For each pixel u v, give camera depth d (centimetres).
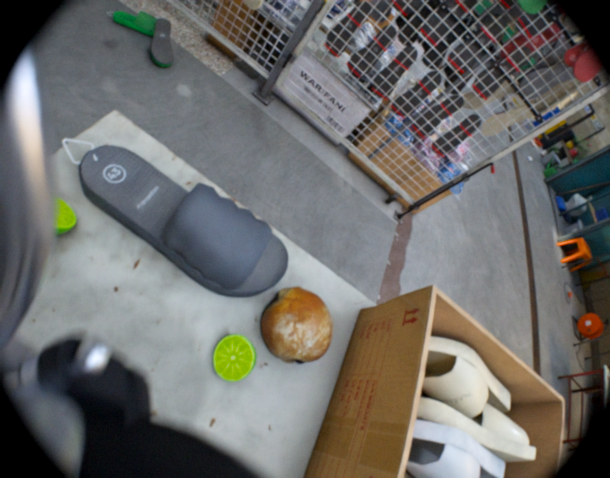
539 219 366.4
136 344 31.2
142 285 33.8
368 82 150.0
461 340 44.3
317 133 184.0
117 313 31.3
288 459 34.6
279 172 154.9
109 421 5.0
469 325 40.6
